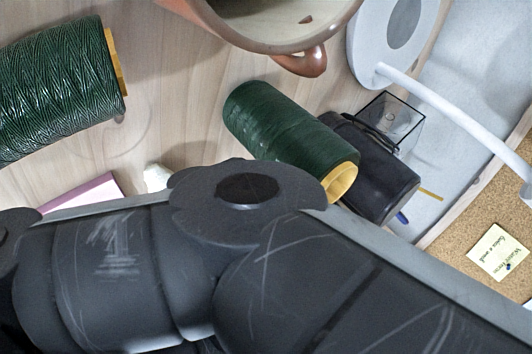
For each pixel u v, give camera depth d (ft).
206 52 0.510
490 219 1.134
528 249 0.954
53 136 0.282
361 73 0.827
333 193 0.560
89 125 0.321
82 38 0.243
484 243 1.172
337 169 0.463
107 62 0.268
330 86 0.859
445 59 1.160
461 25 1.015
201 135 0.666
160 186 0.572
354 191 0.809
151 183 0.570
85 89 0.265
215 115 0.649
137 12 0.365
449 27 1.073
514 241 1.019
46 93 0.234
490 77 0.989
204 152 0.714
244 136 0.580
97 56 0.258
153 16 0.389
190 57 0.496
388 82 0.990
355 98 1.016
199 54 0.504
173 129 0.596
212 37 0.493
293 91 0.766
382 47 0.791
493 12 0.848
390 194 0.722
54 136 0.284
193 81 0.541
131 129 0.521
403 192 0.707
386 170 0.752
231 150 0.779
